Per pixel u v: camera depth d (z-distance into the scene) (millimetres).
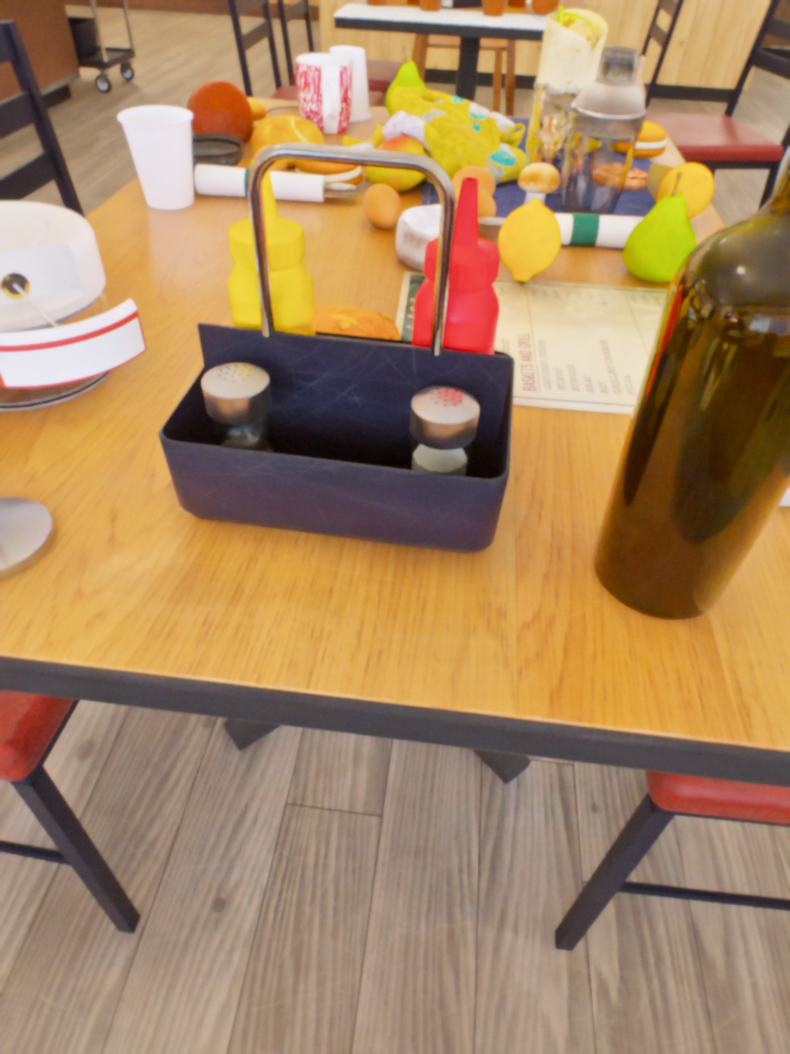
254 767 1109
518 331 625
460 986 901
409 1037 860
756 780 347
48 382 405
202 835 1029
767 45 5807
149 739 1138
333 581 401
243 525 432
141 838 1022
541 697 349
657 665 366
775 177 2255
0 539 404
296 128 929
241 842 1024
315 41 5797
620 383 566
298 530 423
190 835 1028
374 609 387
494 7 2019
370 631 375
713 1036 872
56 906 952
